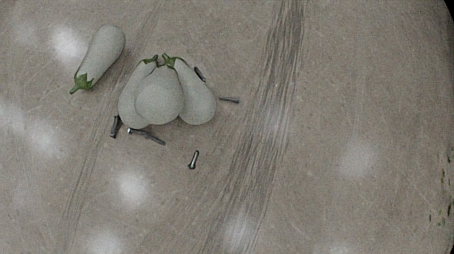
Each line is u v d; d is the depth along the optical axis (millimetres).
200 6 609
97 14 603
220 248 450
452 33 696
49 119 518
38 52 571
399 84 564
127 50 568
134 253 445
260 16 604
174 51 567
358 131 519
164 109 350
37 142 503
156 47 570
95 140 506
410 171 489
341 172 491
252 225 463
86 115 522
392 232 446
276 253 446
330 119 526
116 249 446
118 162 495
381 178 486
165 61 559
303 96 541
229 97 526
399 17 658
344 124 523
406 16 667
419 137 517
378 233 448
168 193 479
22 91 539
